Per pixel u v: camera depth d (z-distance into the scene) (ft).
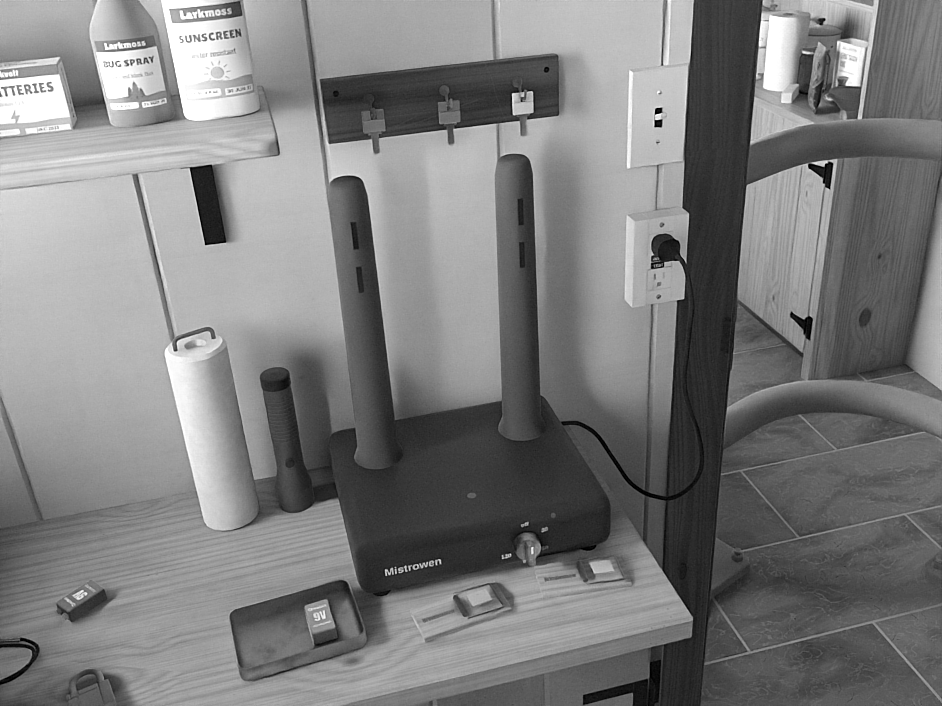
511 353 3.646
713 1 3.637
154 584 3.540
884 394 7.453
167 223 3.510
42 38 3.132
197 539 3.755
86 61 3.196
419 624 3.260
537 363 3.706
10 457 3.772
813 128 6.496
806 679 6.681
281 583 3.509
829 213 9.218
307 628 3.294
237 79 2.944
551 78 3.575
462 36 3.474
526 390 3.717
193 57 2.875
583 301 4.116
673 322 4.285
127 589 3.524
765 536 8.014
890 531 7.987
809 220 9.571
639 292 4.061
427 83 3.466
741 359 10.613
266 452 4.057
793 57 10.032
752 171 6.152
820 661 6.815
